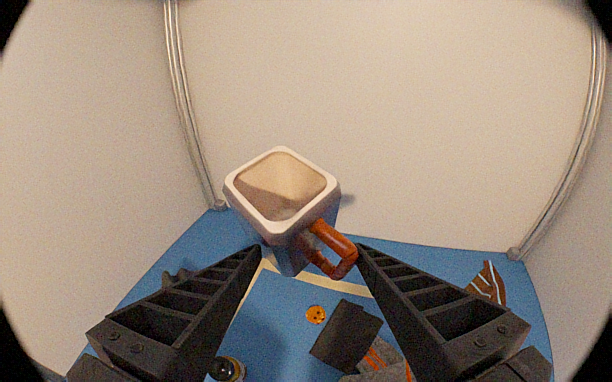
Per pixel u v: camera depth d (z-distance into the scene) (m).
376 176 0.474
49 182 0.177
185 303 0.066
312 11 0.311
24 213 0.110
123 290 0.359
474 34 0.225
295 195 0.220
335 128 0.444
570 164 0.212
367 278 0.108
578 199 0.187
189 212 0.641
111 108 0.311
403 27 0.277
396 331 0.063
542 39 0.142
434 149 0.386
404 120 0.379
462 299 0.054
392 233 0.555
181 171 0.586
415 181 0.444
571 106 0.163
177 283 0.074
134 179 0.415
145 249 0.456
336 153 0.478
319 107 0.428
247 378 0.252
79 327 0.183
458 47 0.255
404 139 0.401
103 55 0.240
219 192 0.723
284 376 0.262
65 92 0.180
